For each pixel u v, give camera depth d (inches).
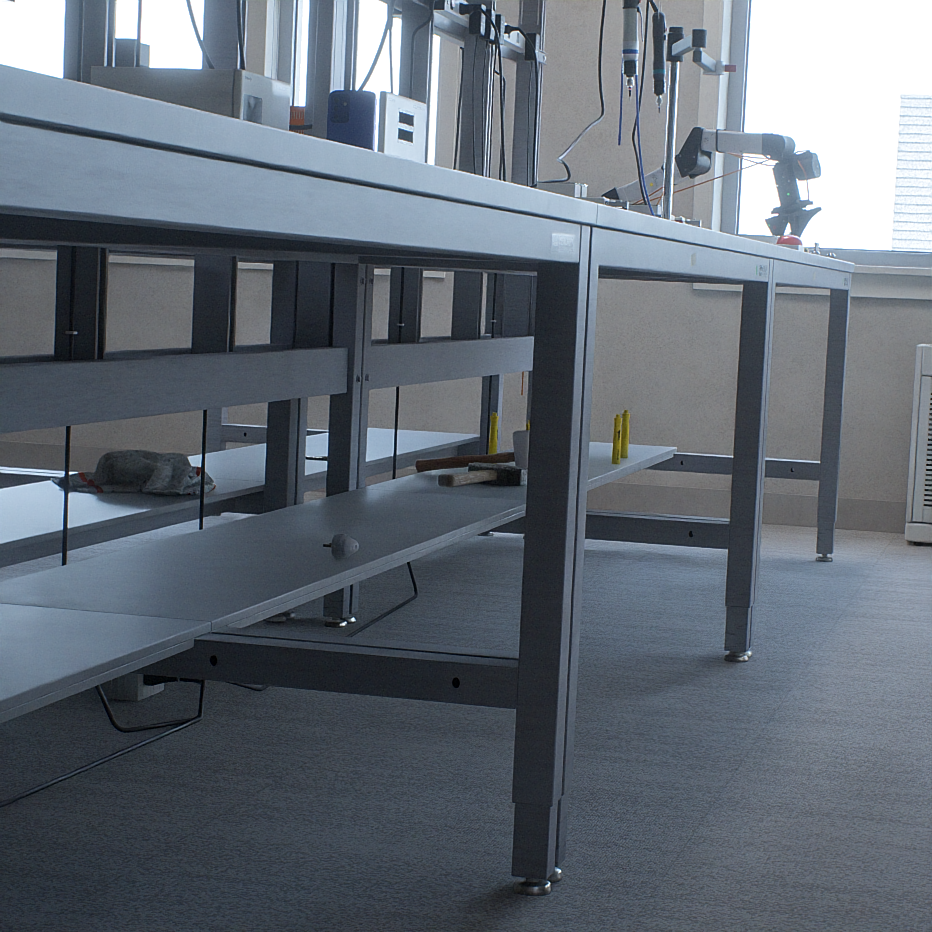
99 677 97.63
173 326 300.25
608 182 284.20
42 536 143.20
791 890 108.44
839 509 279.65
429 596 203.50
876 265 283.16
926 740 147.18
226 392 154.34
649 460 232.46
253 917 99.73
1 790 121.43
